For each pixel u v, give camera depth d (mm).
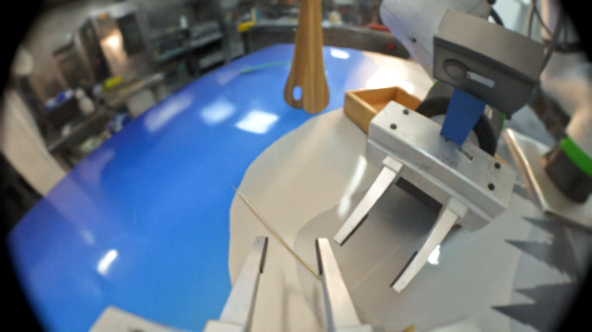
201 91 557
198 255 209
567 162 201
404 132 157
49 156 471
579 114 171
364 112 345
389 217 241
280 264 205
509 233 195
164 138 386
